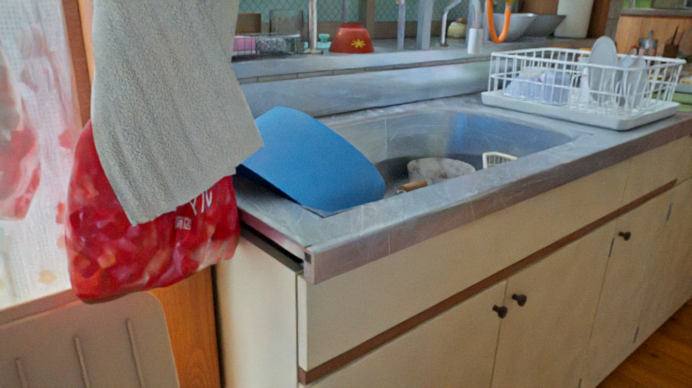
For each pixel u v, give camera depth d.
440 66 1.400
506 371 0.998
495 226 0.810
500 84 1.607
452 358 0.844
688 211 1.506
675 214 1.429
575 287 1.104
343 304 0.627
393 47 1.427
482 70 1.526
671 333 1.776
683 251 1.602
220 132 0.546
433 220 0.668
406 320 0.730
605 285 1.225
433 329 0.779
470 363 0.890
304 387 0.634
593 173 0.993
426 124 1.309
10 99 0.503
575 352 1.225
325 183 0.733
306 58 1.130
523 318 0.978
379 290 0.665
